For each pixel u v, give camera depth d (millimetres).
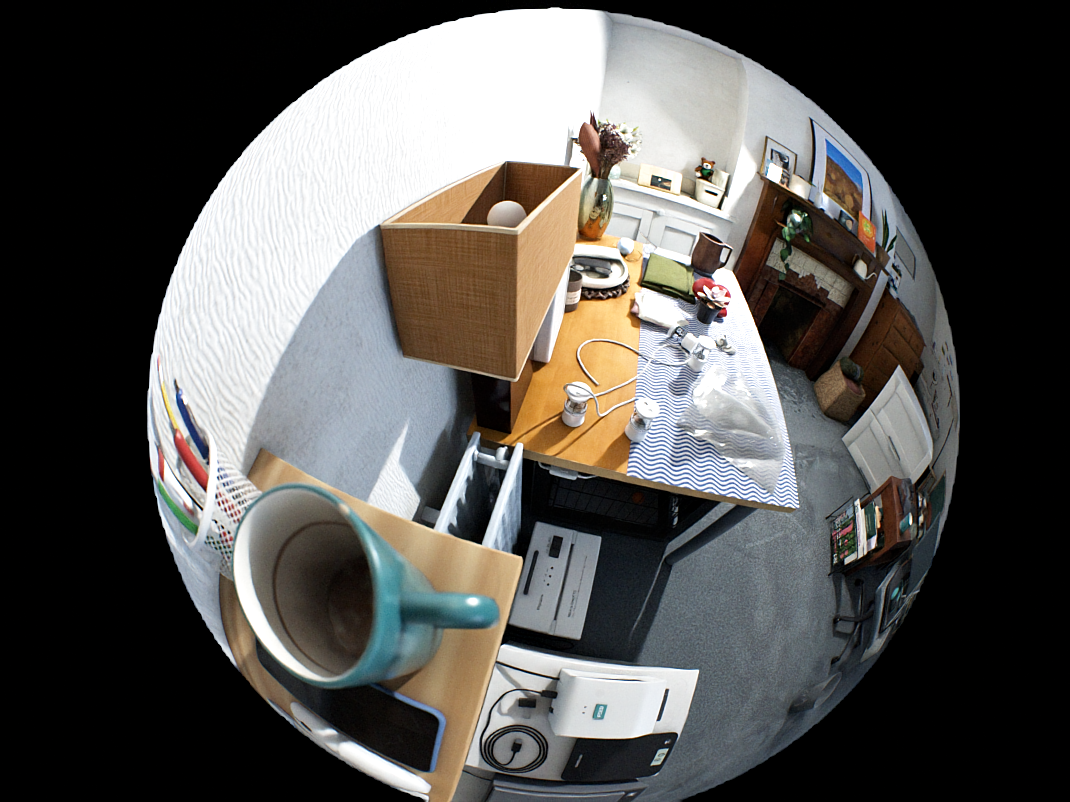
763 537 1327
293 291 202
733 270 1795
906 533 756
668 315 979
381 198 266
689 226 1660
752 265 1660
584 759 345
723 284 1248
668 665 972
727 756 517
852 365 1655
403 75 148
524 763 340
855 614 945
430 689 127
